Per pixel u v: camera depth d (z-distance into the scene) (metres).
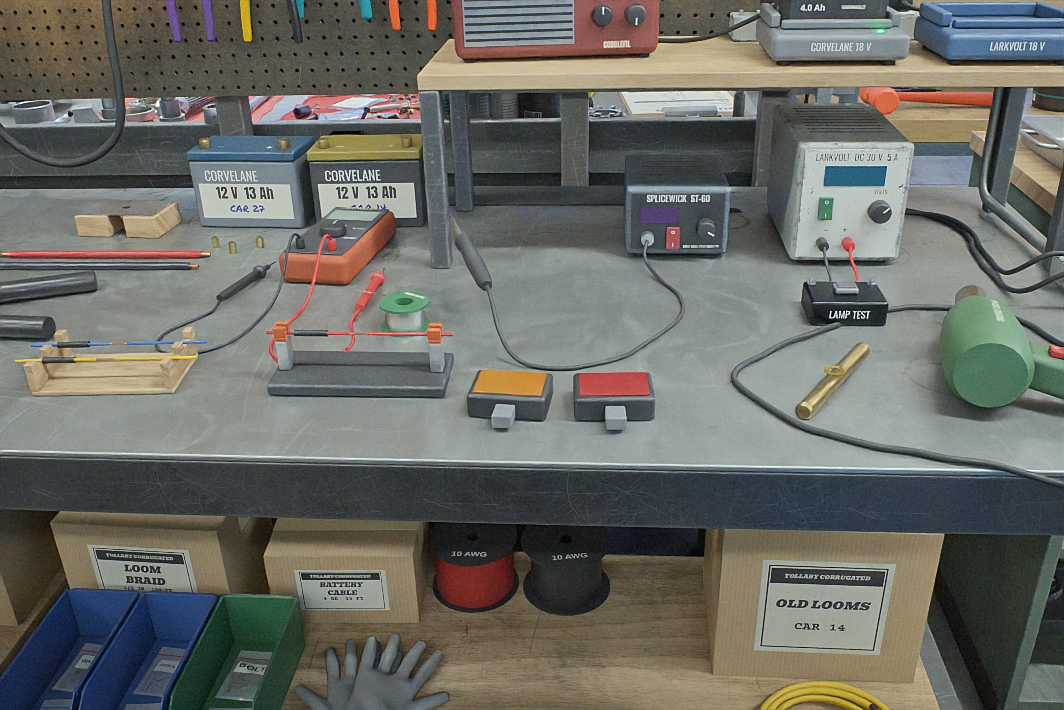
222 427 0.890
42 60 1.677
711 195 1.183
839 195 1.150
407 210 1.342
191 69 1.608
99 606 1.577
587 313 1.089
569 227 1.338
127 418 0.908
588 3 1.130
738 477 0.818
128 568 1.586
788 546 1.384
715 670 1.500
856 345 0.970
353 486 0.852
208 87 1.677
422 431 0.875
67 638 1.567
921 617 1.420
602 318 1.076
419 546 1.636
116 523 1.555
